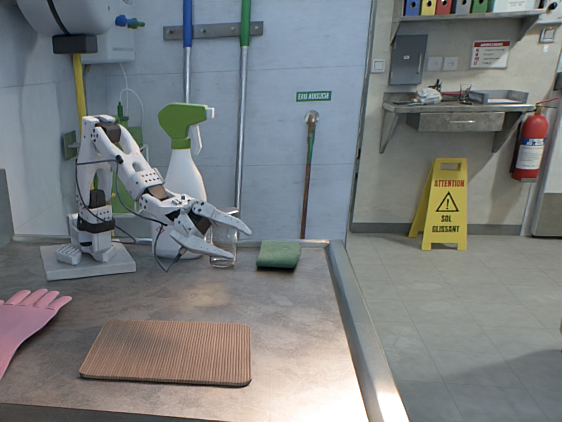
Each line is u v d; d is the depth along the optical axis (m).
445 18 3.458
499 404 2.199
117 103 2.017
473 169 4.030
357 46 1.800
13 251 1.178
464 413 2.155
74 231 1.036
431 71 3.844
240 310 0.855
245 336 0.763
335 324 0.798
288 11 1.800
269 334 0.777
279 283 0.951
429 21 3.695
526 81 3.753
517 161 3.849
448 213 3.851
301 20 1.803
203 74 1.923
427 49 3.798
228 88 1.924
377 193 4.223
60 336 0.796
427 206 4.037
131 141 0.902
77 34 1.283
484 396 2.254
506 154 3.949
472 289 3.252
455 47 3.760
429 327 2.830
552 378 2.353
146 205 0.853
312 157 1.957
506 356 2.536
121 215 1.822
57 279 1.007
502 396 2.248
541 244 3.938
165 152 2.050
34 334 0.806
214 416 0.602
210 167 2.038
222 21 1.849
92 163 0.870
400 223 4.267
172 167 1.037
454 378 2.385
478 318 2.902
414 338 2.728
